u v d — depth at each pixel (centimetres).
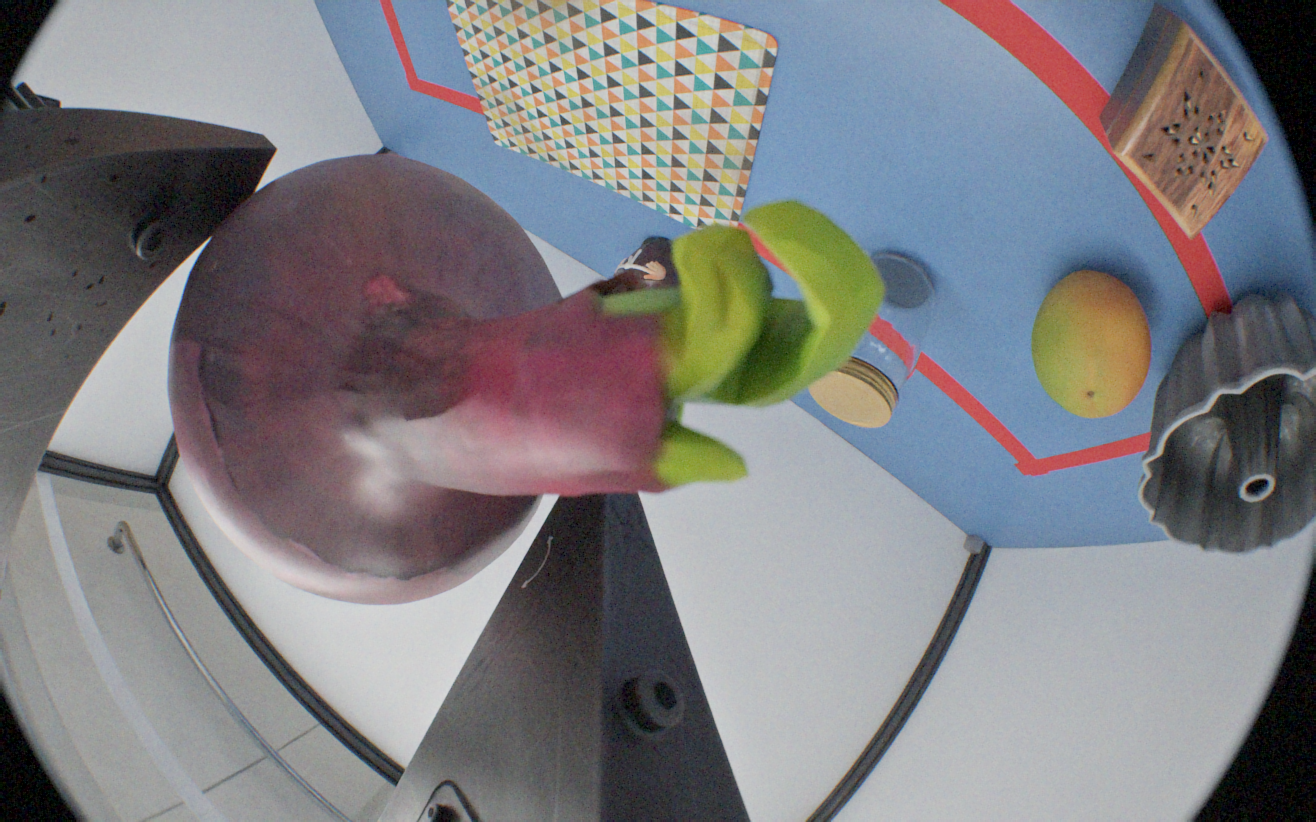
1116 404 15.9
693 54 26.7
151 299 40.1
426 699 52.1
